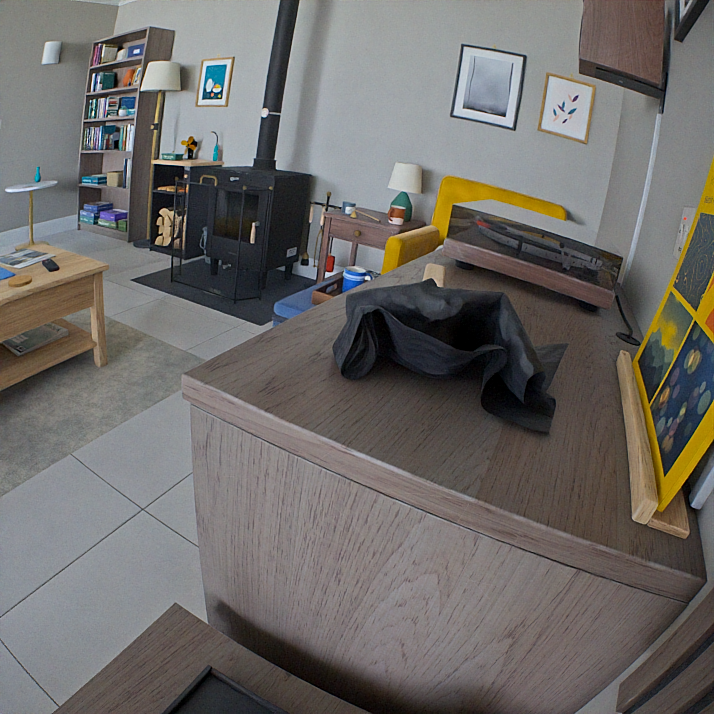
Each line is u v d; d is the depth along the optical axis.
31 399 1.577
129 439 1.510
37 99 3.019
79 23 2.946
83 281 1.646
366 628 0.403
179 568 1.094
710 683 0.137
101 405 1.640
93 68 3.250
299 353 0.453
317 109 2.861
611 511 0.299
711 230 0.366
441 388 0.432
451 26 2.258
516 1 2.008
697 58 0.493
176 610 0.475
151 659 0.408
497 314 0.427
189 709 0.356
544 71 2.138
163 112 3.424
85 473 1.318
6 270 1.534
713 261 0.342
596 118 2.112
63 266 1.637
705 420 0.266
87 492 1.250
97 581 0.989
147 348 2.089
